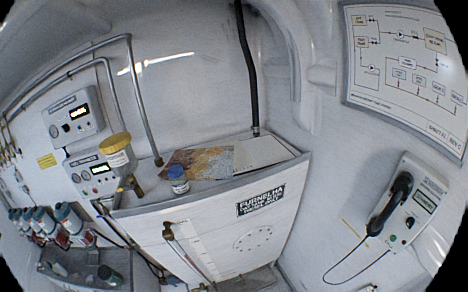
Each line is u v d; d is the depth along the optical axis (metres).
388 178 0.247
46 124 0.376
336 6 0.247
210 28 0.574
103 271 0.564
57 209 0.476
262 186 0.492
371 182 0.307
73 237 0.528
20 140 0.343
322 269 0.524
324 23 0.310
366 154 0.320
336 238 0.452
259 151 0.622
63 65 0.360
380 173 0.275
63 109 0.400
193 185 0.496
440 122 0.081
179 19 0.517
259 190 0.496
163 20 0.497
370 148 0.304
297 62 0.421
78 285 0.425
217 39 0.605
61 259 0.570
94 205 0.667
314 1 0.274
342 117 0.386
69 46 0.363
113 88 0.497
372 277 0.220
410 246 0.120
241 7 0.522
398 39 0.131
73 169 0.501
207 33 0.581
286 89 0.616
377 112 0.257
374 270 0.225
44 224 0.433
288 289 0.873
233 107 0.763
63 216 0.479
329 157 0.473
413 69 0.124
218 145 0.707
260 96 0.781
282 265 1.014
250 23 0.610
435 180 0.084
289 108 0.634
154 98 0.624
